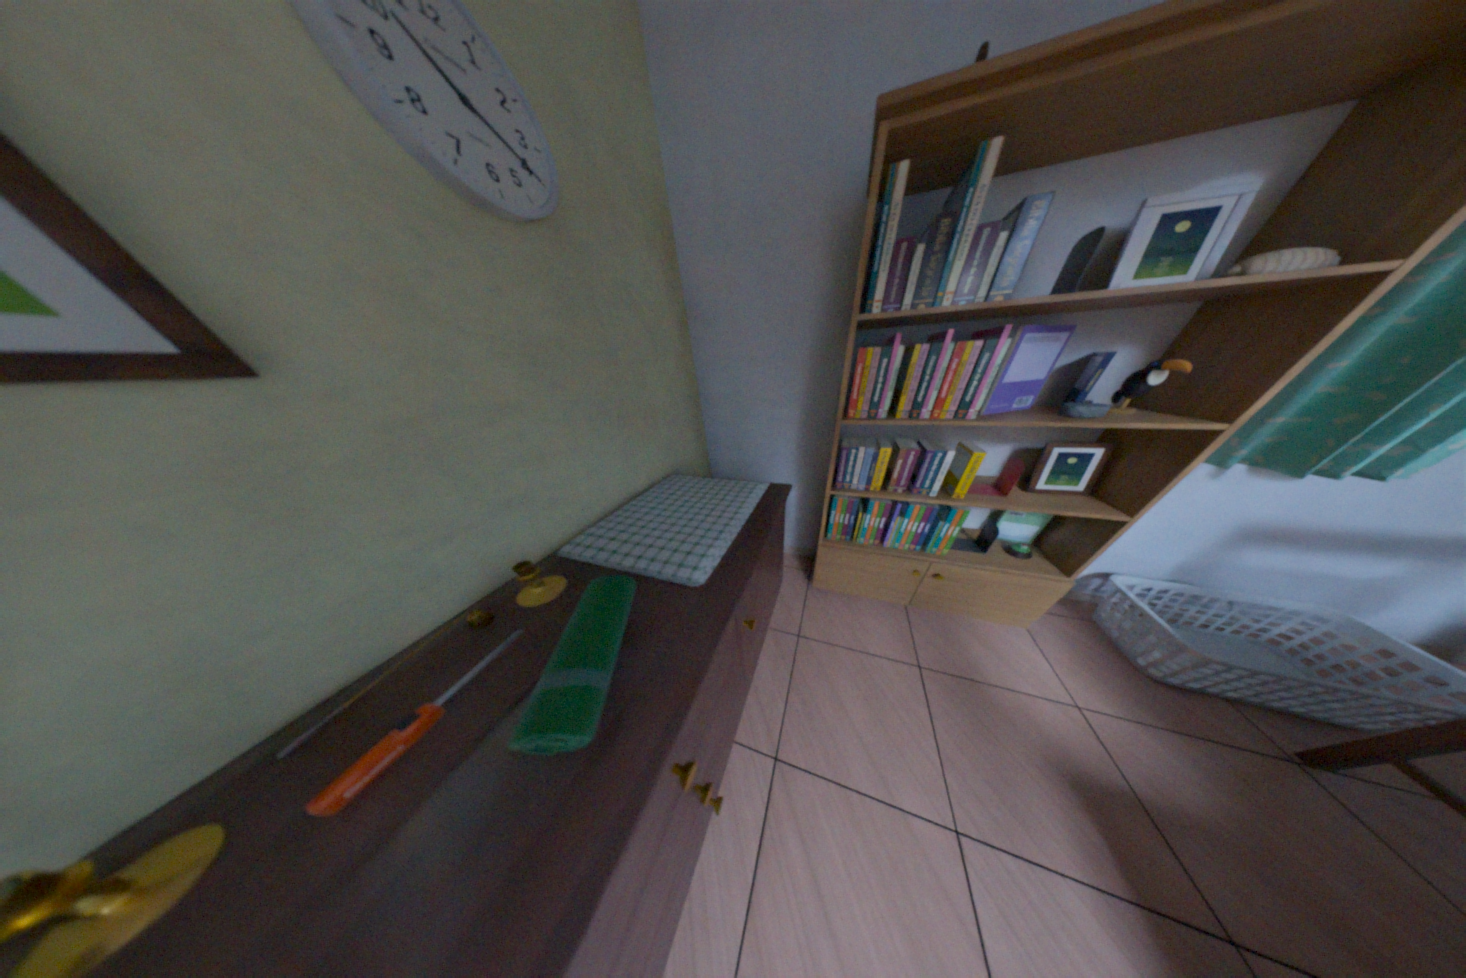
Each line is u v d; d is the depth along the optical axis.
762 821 0.684
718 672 0.506
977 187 0.523
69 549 0.236
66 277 0.216
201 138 0.259
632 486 0.897
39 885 0.198
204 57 0.256
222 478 0.291
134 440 0.252
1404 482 0.736
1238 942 0.518
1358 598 0.918
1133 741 0.788
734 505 0.794
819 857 0.630
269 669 0.333
